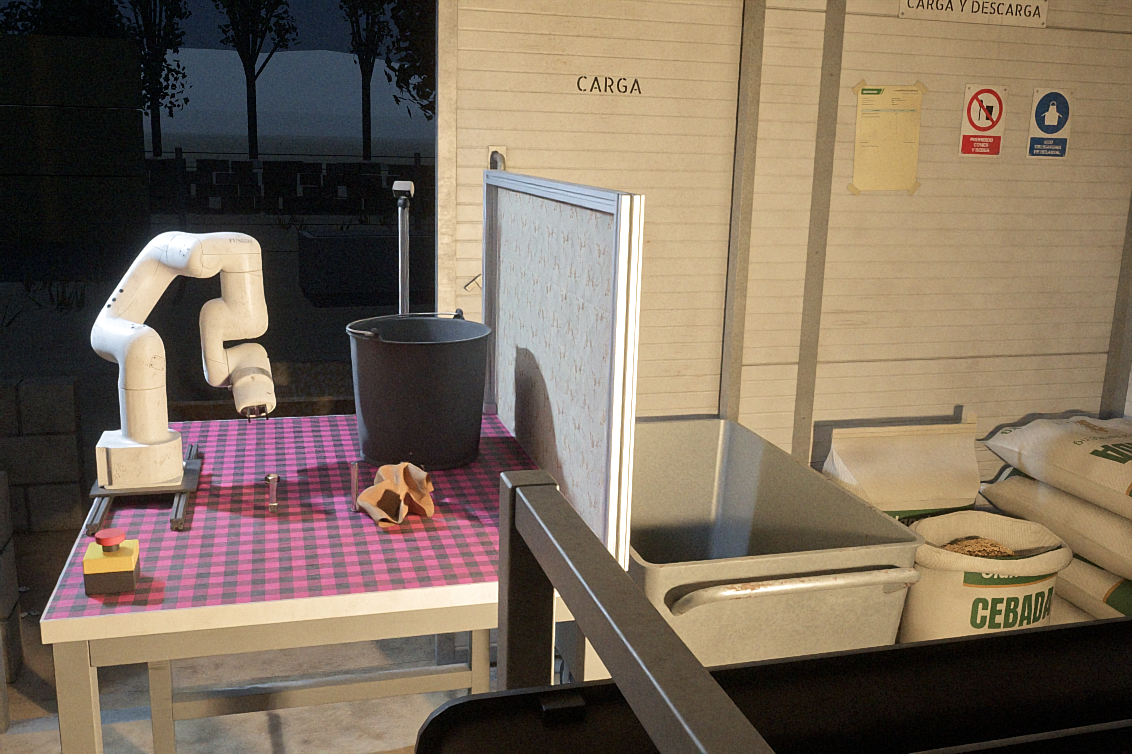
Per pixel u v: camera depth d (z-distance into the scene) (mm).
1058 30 3095
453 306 2857
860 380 3177
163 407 1891
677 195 2963
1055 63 3118
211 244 1911
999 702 607
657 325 3034
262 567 1603
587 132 2853
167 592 1507
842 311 3107
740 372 3058
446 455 2088
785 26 2864
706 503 3014
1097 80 3170
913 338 3195
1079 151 3208
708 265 3036
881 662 633
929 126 3051
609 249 1647
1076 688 624
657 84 2876
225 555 1644
